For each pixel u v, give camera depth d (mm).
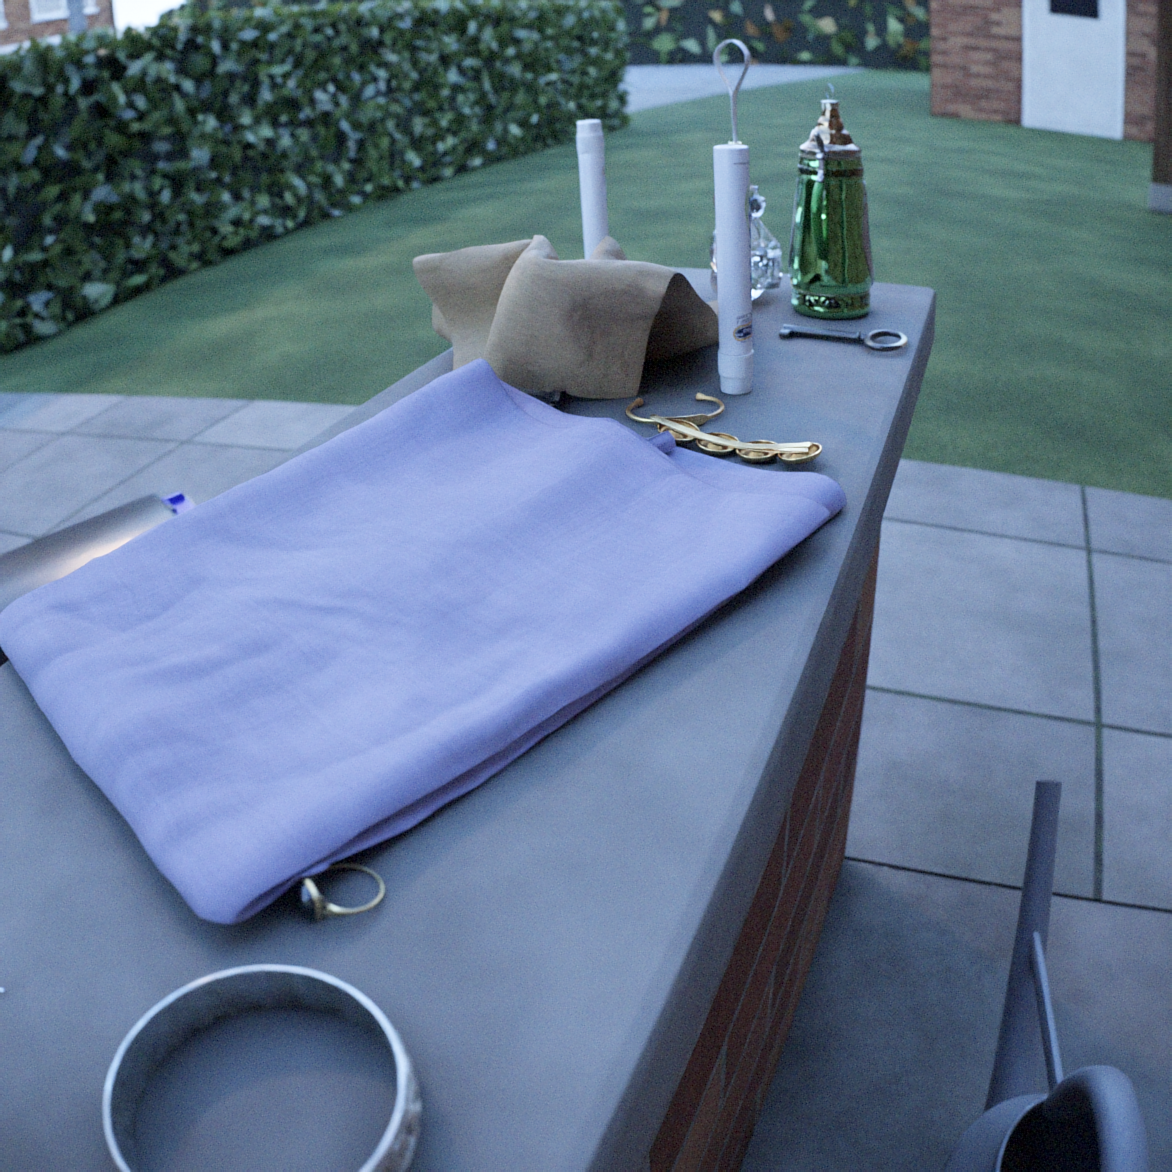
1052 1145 595
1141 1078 707
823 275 603
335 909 225
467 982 212
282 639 314
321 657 308
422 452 440
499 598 333
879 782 1072
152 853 233
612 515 377
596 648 299
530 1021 202
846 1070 767
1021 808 1014
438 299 542
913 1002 819
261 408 2254
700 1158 489
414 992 209
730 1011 476
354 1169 170
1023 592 1381
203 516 386
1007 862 950
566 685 287
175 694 282
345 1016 203
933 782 1064
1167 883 891
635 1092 191
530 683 285
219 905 216
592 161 628
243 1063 192
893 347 552
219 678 295
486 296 526
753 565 337
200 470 1961
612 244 603
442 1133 178
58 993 205
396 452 438
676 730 284
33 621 322
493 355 500
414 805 256
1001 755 1090
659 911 227
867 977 849
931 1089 738
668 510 380
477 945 221
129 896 234
